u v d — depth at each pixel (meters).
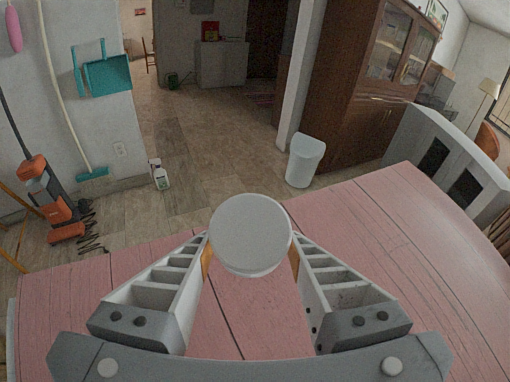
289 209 0.468
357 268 0.372
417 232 0.452
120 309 0.055
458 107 2.412
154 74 3.799
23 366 0.128
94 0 0.531
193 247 0.107
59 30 0.528
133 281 0.072
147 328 0.050
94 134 1.008
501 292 0.304
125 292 0.067
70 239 0.982
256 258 0.107
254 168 1.707
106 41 0.712
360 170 1.879
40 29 0.444
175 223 1.233
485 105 1.947
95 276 0.294
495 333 0.227
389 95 1.326
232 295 0.317
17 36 0.375
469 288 0.329
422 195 0.569
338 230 0.438
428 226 0.471
